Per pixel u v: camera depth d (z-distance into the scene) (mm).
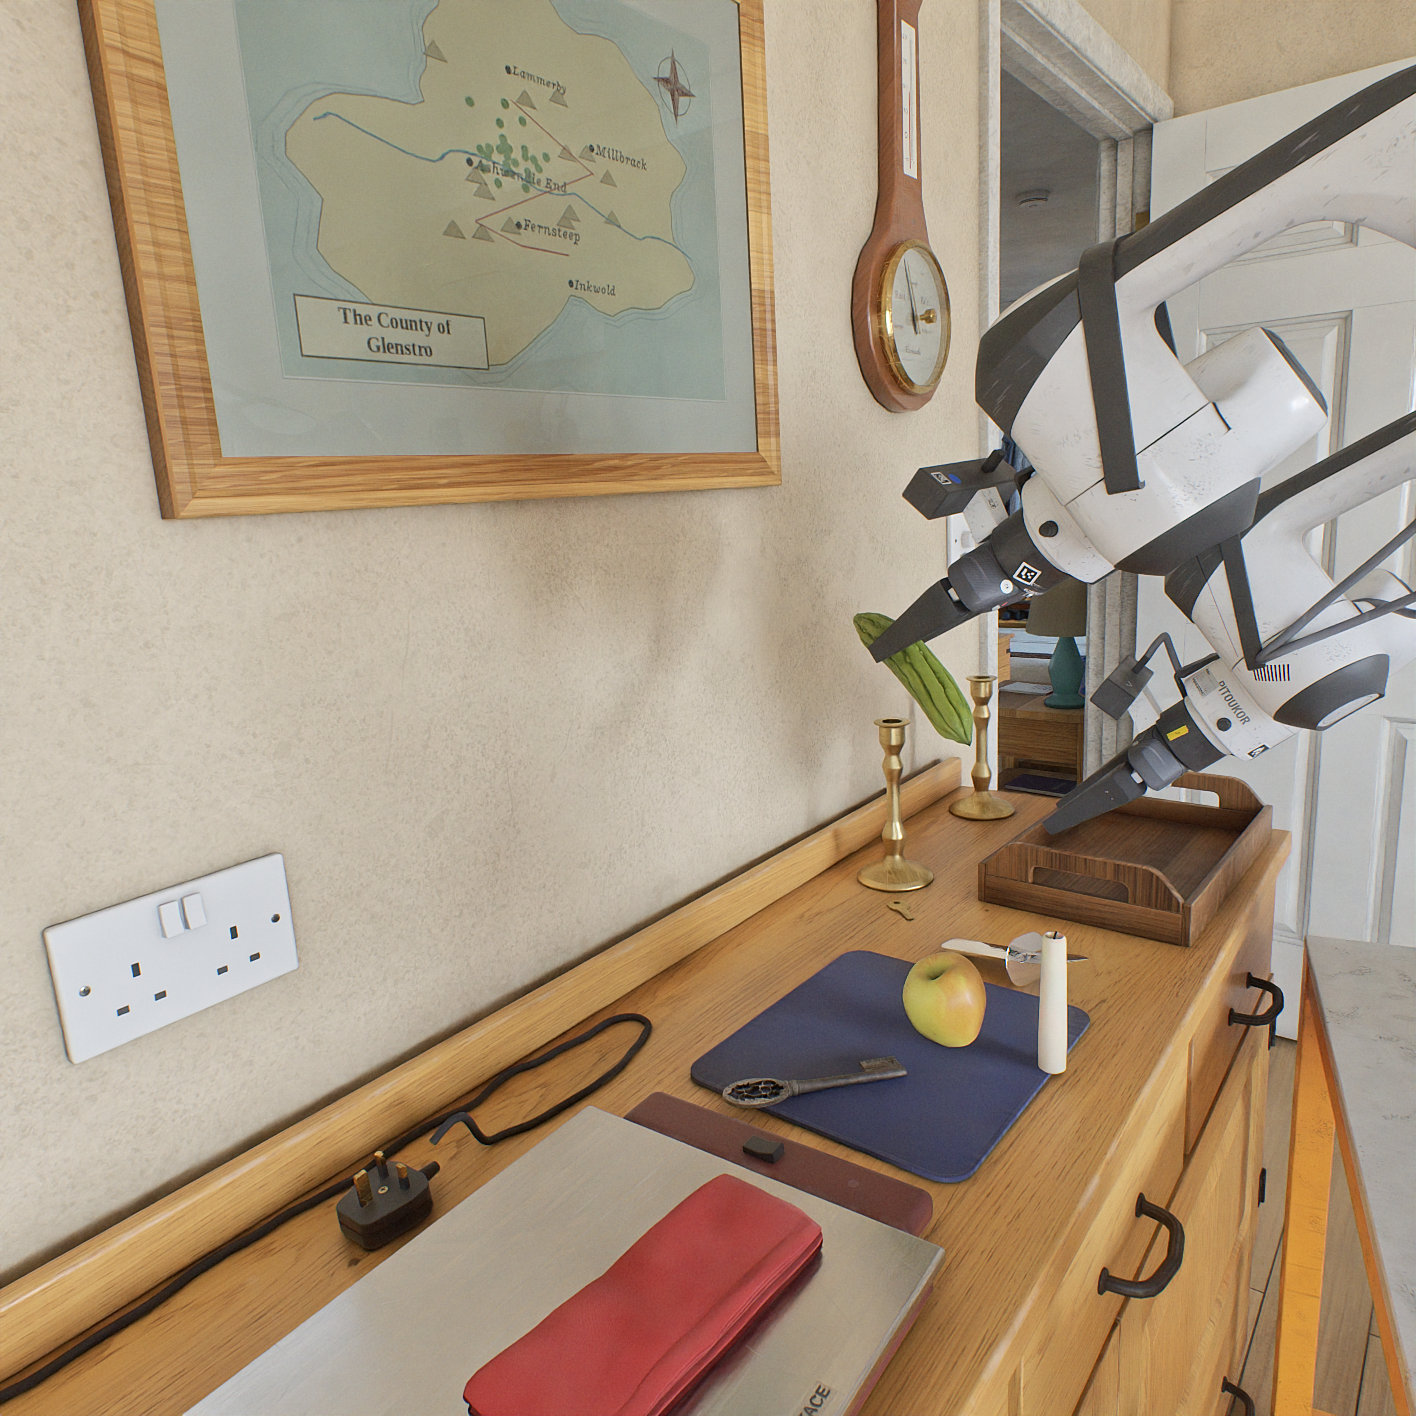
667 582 1007
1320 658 741
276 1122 717
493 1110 786
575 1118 709
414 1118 768
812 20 1125
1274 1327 1557
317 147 669
